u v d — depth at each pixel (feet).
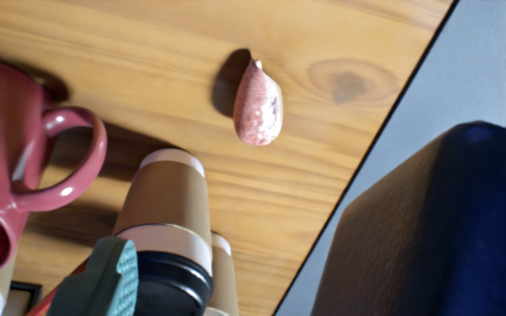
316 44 1.069
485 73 1.106
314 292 1.625
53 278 1.583
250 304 1.683
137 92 1.142
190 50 1.075
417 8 1.019
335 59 1.092
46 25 1.036
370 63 1.099
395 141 1.226
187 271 1.000
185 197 1.121
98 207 1.380
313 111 1.180
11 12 1.017
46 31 1.044
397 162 1.270
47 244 1.478
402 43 1.069
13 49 1.070
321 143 1.242
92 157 0.994
